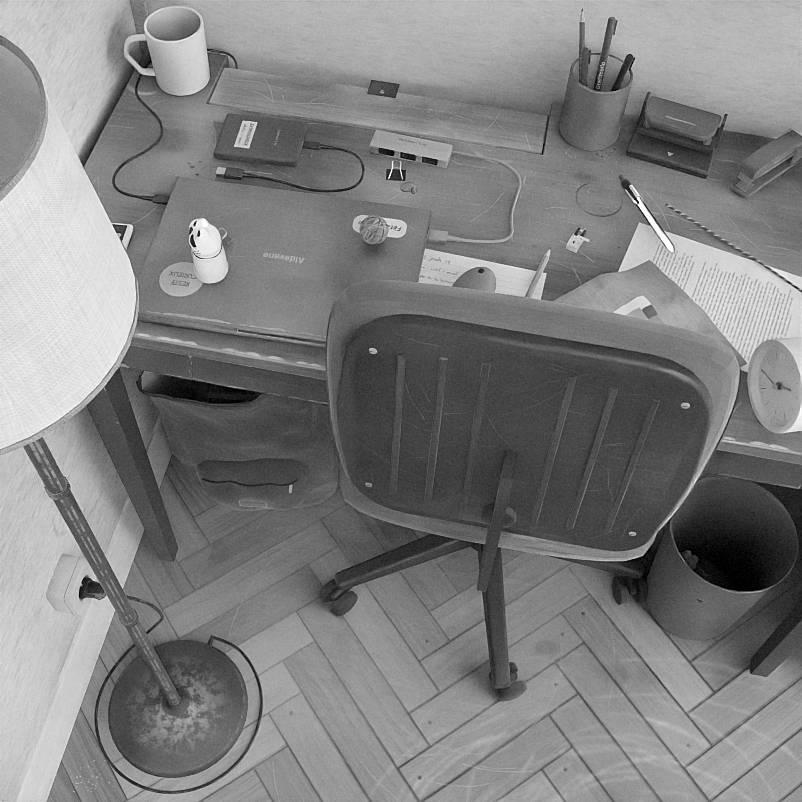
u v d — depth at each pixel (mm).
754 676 1727
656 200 1306
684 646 1754
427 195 1302
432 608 1784
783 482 1209
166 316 1164
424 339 951
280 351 1166
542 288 1222
